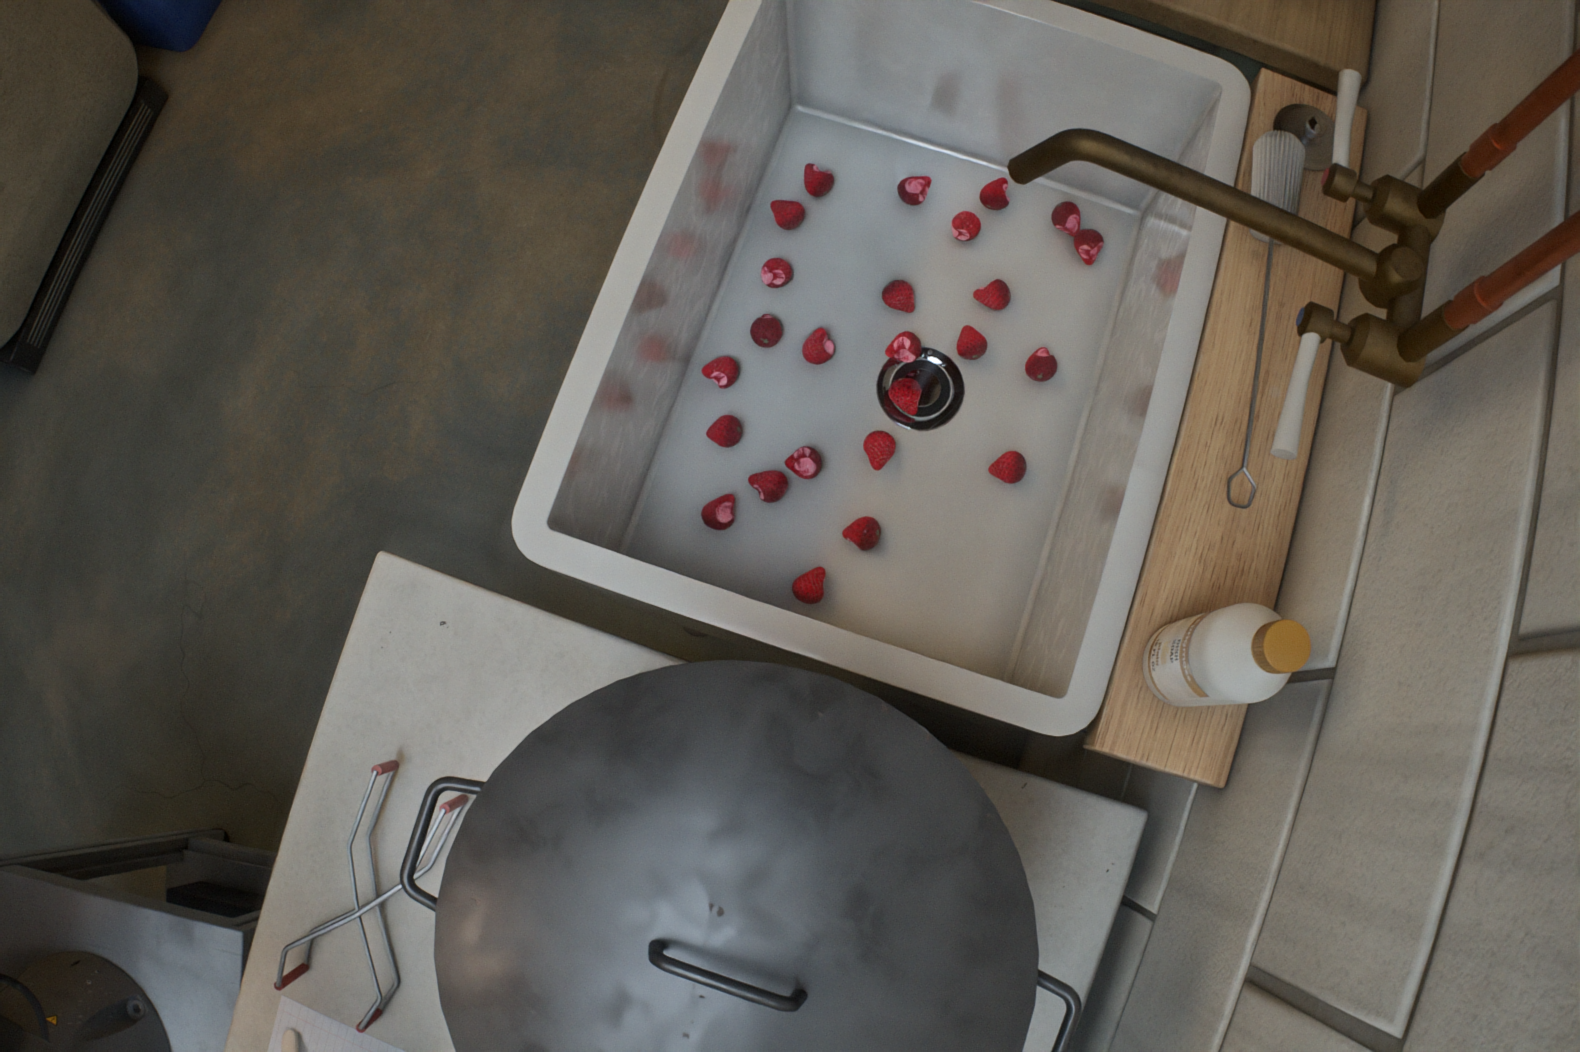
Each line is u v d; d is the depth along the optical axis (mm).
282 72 1902
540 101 1875
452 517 1735
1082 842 906
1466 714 495
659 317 967
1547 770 410
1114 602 824
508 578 1716
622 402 942
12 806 1641
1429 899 468
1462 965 419
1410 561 611
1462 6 720
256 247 1830
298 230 1835
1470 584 531
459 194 1842
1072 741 1354
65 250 1766
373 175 1853
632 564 831
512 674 935
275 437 1763
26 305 1675
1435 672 540
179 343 1798
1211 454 835
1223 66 912
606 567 831
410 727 926
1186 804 867
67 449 1763
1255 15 924
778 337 1125
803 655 819
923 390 1132
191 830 1558
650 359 985
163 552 1726
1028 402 1133
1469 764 476
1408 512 633
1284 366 848
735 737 586
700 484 1119
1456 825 469
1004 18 933
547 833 576
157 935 1026
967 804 584
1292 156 838
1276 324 855
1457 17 727
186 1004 1013
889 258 1163
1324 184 620
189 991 1015
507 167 1851
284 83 1896
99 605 1709
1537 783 414
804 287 1157
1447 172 562
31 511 1742
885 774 584
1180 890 806
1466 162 542
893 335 1147
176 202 1853
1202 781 789
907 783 583
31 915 1028
